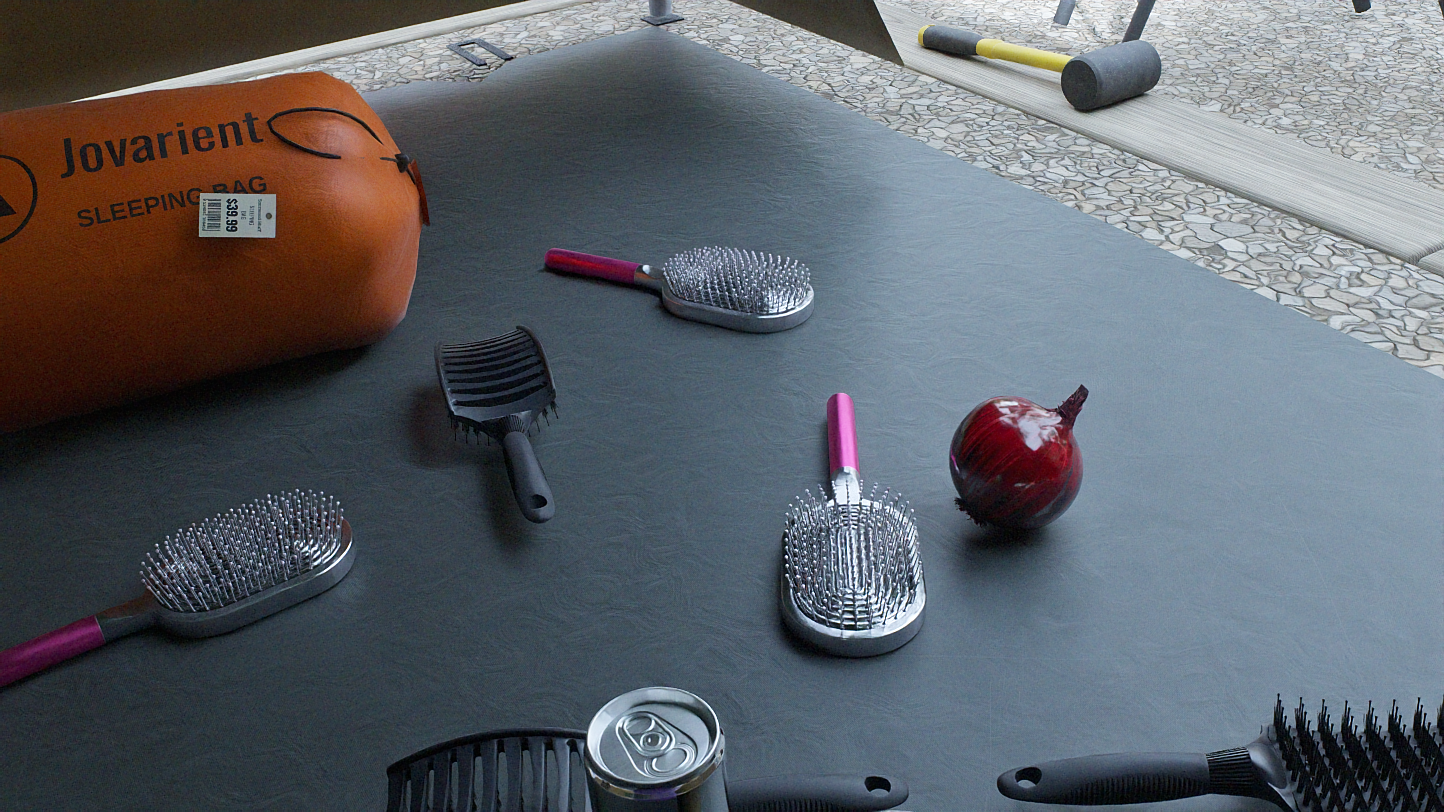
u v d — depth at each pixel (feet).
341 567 2.616
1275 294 3.398
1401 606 2.353
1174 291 3.426
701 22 5.861
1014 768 2.019
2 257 2.832
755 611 2.462
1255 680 2.227
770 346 3.318
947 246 3.727
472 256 3.886
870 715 2.218
